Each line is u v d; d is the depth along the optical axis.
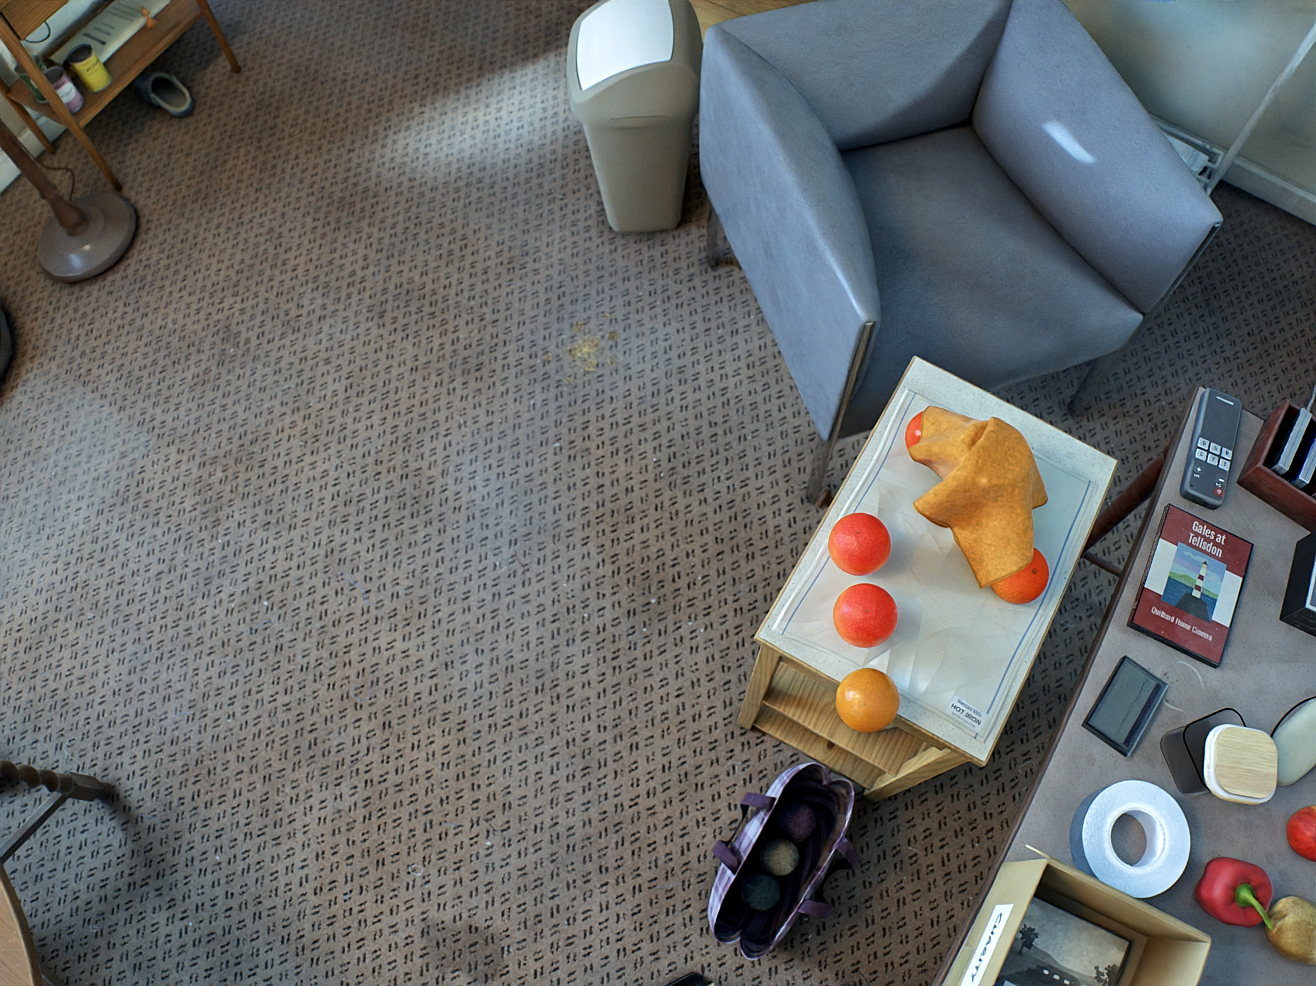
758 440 2.113
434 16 2.726
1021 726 1.835
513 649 1.938
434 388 2.194
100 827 1.799
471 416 2.160
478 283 2.310
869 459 1.300
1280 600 1.193
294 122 2.568
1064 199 1.669
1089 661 1.176
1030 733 1.828
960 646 1.189
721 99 1.684
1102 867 1.027
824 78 1.692
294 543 2.047
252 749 1.864
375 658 1.938
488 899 1.737
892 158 1.817
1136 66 2.292
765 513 2.042
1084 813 1.062
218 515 2.080
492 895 1.740
